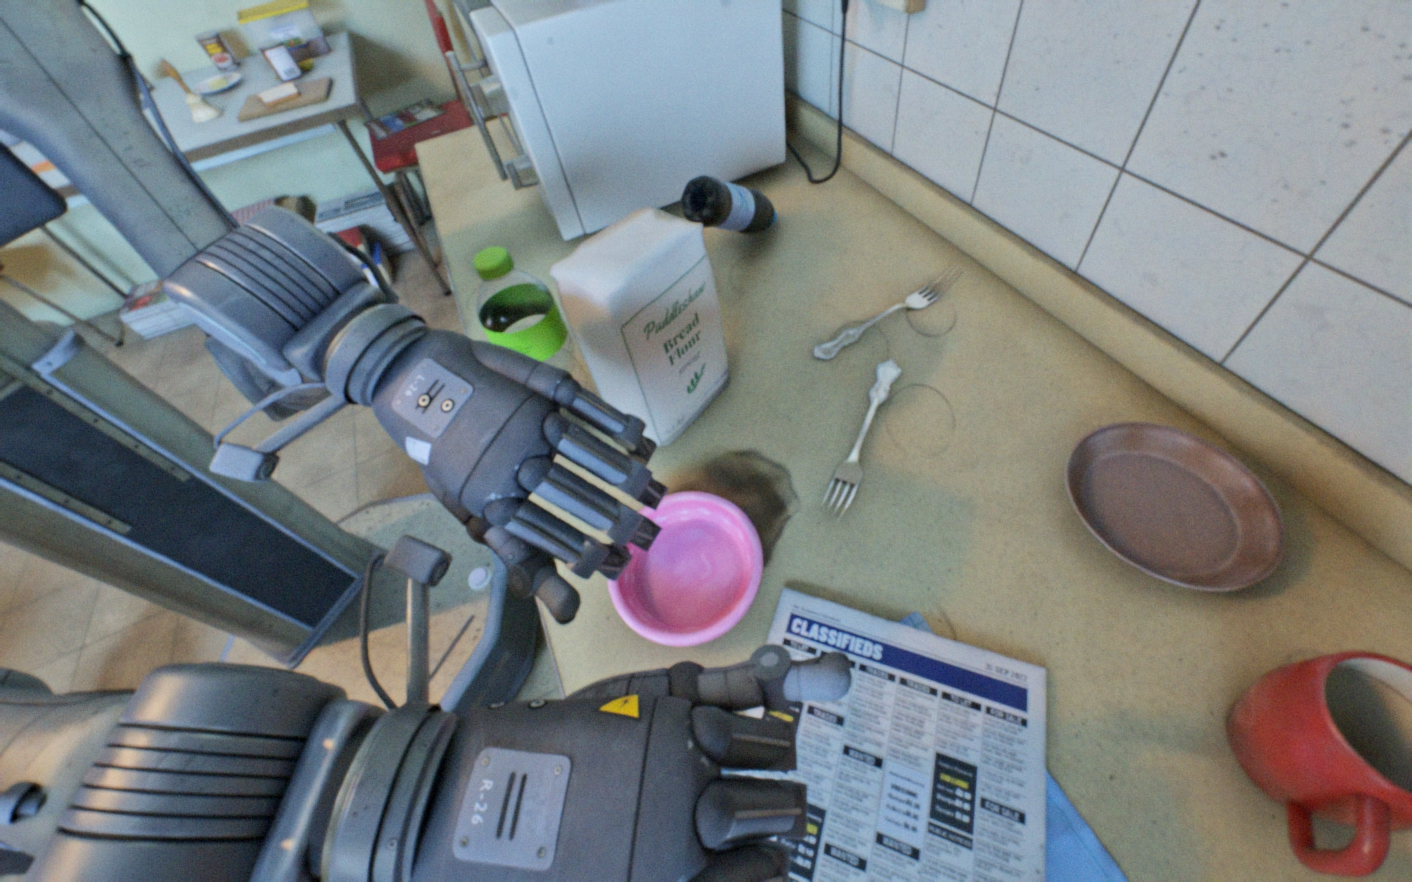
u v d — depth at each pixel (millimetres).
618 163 738
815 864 336
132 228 518
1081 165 527
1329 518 443
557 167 707
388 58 2297
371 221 2349
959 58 601
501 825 206
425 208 2611
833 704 389
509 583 314
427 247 2320
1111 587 427
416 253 2469
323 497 1669
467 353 329
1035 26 512
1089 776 355
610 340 433
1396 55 326
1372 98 341
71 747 216
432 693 1037
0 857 1000
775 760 247
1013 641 410
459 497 299
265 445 333
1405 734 316
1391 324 376
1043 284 606
